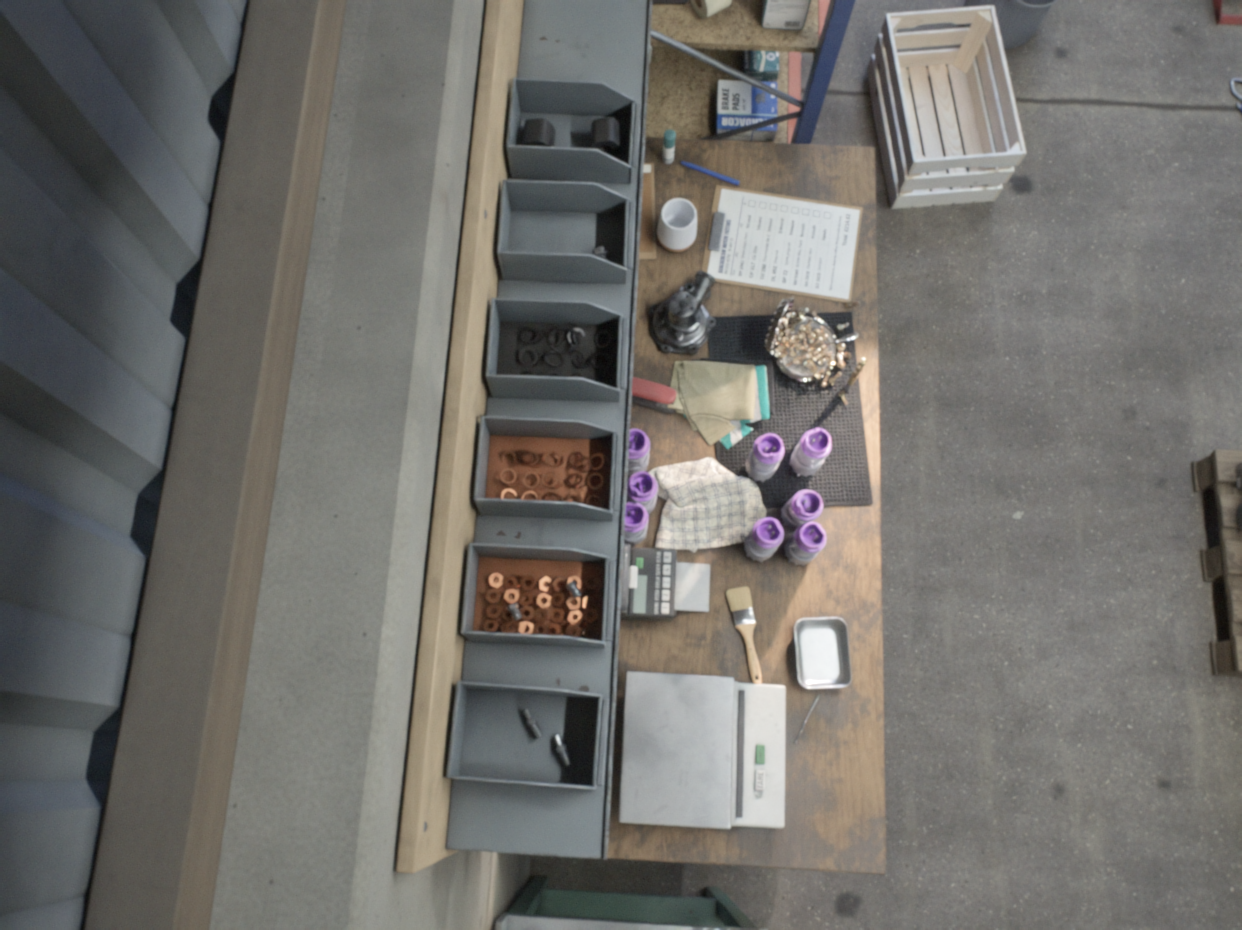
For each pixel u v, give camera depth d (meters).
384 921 0.976
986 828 2.792
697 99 2.725
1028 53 3.453
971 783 2.824
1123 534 3.006
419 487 1.034
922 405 3.120
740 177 2.323
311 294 1.051
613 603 1.203
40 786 0.789
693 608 2.027
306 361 1.031
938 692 2.890
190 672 0.874
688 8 2.304
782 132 2.695
